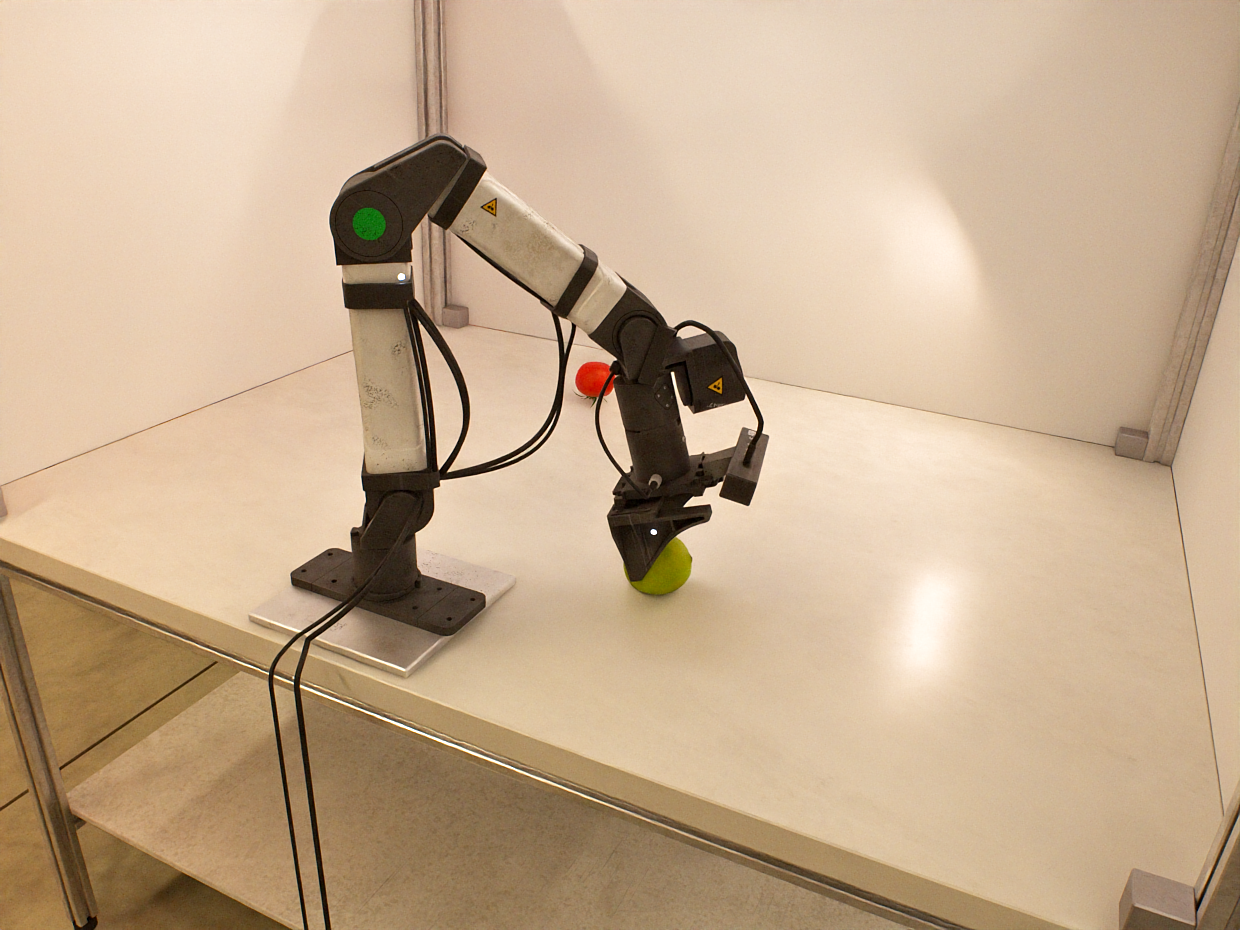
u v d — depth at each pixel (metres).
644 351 0.870
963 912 0.673
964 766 0.784
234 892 1.191
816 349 1.613
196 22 1.266
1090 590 1.059
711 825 0.744
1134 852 0.704
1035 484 1.319
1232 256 1.274
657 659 0.902
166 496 1.154
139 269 1.272
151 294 1.298
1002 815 0.735
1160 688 0.895
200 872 1.216
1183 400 1.363
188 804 1.322
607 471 1.287
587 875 1.249
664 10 1.517
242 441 1.317
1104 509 1.256
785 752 0.791
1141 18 1.254
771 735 0.810
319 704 1.537
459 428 1.399
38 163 1.112
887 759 0.788
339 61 1.524
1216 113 1.256
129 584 0.971
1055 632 0.977
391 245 0.781
